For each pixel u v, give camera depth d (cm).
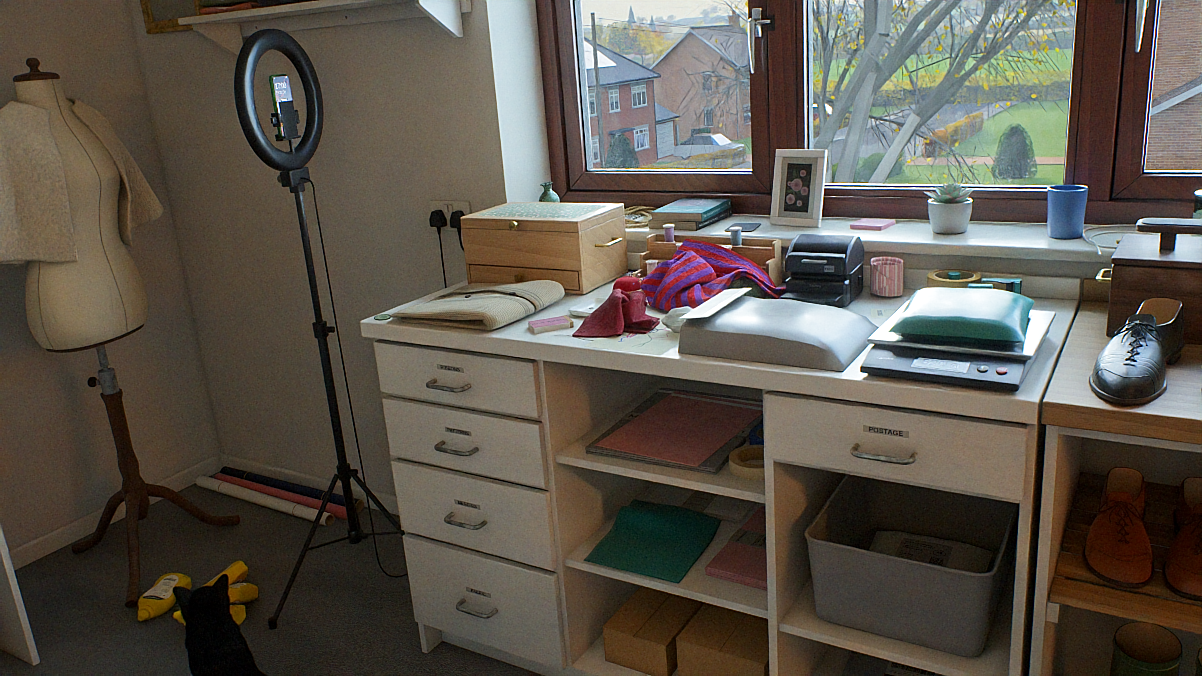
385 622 256.2
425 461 218.0
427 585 230.4
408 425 217.5
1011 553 189.2
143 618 262.2
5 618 250.1
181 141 321.8
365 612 261.6
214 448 360.7
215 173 317.2
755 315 173.9
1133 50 190.9
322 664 240.4
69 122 259.5
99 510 322.5
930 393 148.7
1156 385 138.5
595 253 222.2
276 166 233.3
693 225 229.2
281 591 275.4
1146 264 159.0
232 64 297.6
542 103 266.3
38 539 305.4
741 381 165.9
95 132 265.5
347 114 278.0
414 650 243.2
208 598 212.2
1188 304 157.4
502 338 192.4
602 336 187.2
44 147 246.9
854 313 176.8
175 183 330.1
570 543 209.5
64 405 309.8
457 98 255.2
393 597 267.8
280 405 334.9
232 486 338.1
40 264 258.0
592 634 221.7
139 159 324.3
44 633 263.7
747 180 242.5
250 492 332.3
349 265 295.9
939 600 166.7
